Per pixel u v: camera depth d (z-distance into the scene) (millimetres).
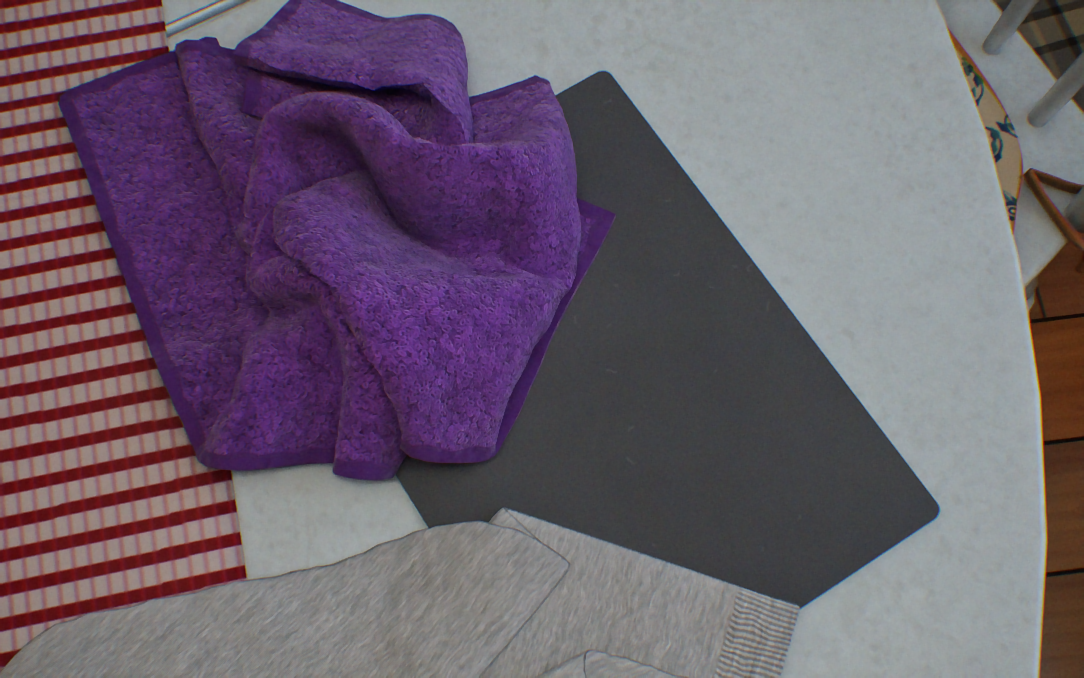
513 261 671
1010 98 1081
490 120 709
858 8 749
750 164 715
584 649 623
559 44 740
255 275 649
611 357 674
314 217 643
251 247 669
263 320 676
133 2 746
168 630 626
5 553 641
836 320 685
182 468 655
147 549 641
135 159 707
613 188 707
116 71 726
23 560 639
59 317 682
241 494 653
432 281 637
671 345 677
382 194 672
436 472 654
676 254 694
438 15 746
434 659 614
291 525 648
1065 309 1502
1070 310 1501
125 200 697
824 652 628
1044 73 1089
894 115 726
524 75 733
